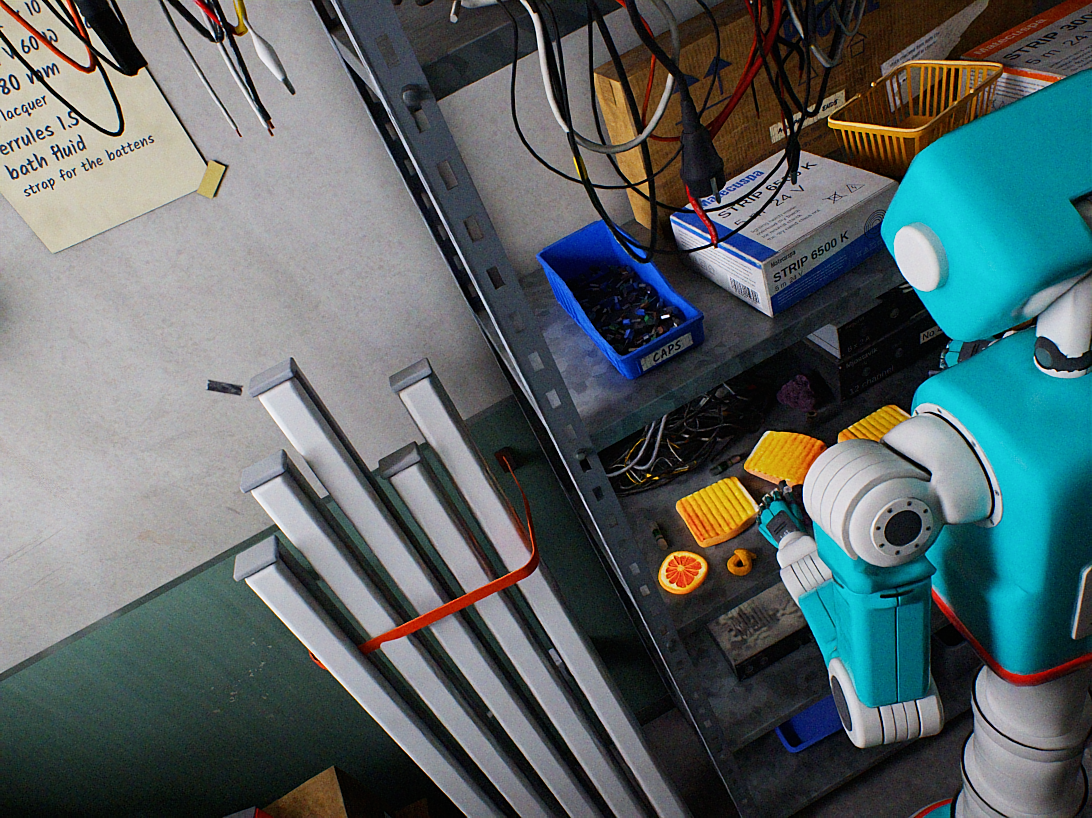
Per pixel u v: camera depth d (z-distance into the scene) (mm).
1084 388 500
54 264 882
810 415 1204
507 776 1319
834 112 948
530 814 1382
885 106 1031
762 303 823
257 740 1445
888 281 823
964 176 445
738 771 1349
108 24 522
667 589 1090
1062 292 462
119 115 565
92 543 1096
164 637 1233
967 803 1015
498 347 981
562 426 768
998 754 844
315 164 924
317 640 1058
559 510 1392
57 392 963
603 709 1334
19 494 1018
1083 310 469
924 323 1196
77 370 957
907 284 1115
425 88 549
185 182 882
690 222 891
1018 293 435
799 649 1371
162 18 793
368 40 519
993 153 444
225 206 914
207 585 1207
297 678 1391
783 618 1354
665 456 1292
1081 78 451
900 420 1138
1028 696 740
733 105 614
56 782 1322
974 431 523
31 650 1158
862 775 1649
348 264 1006
